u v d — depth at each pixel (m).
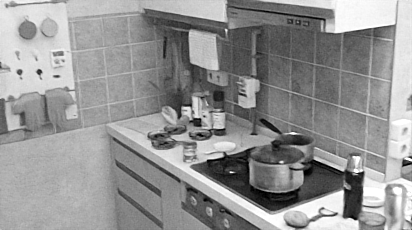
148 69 3.319
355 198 2.026
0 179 2.988
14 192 3.047
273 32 2.780
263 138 2.935
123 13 3.149
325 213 2.120
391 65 2.218
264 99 2.943
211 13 2.590
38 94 2.927
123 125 3.193
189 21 2.794
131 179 3.130
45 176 3.124
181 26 3.374
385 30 2.211
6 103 2.901
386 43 2.219
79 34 3.038
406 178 2.647
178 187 2.669
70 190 3.228
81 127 3.173
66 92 3.003
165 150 2.805
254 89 2.879
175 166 2.610
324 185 2.340
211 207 2.435
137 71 3.282
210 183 2.409
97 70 3.144
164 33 3.322
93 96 3.169
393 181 2.379
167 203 2.803
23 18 2.847
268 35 2.817
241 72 3.068
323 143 2.631
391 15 2.140
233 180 2.413
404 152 2.322
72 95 3.089
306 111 2.688
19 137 2.991
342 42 2.413
